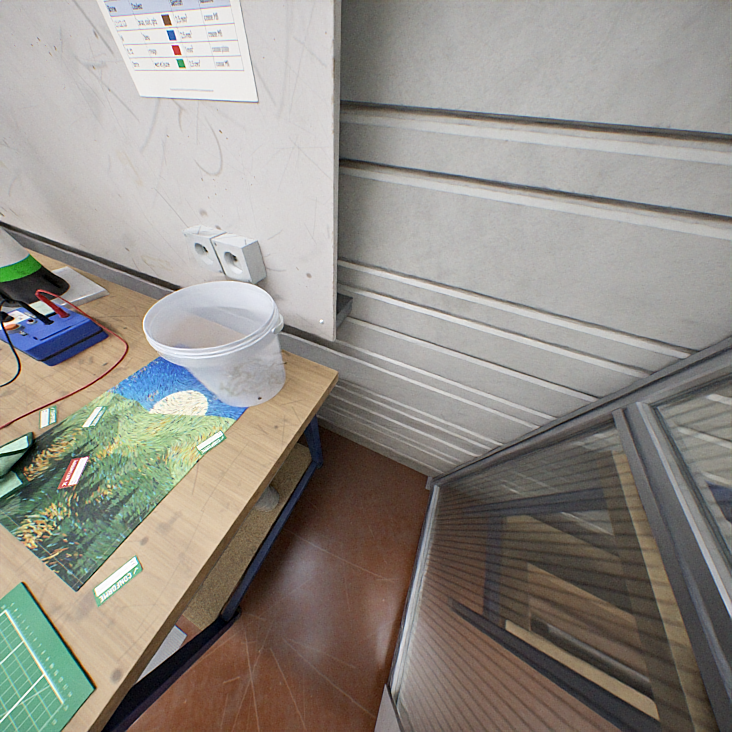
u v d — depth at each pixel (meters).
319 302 0.440
